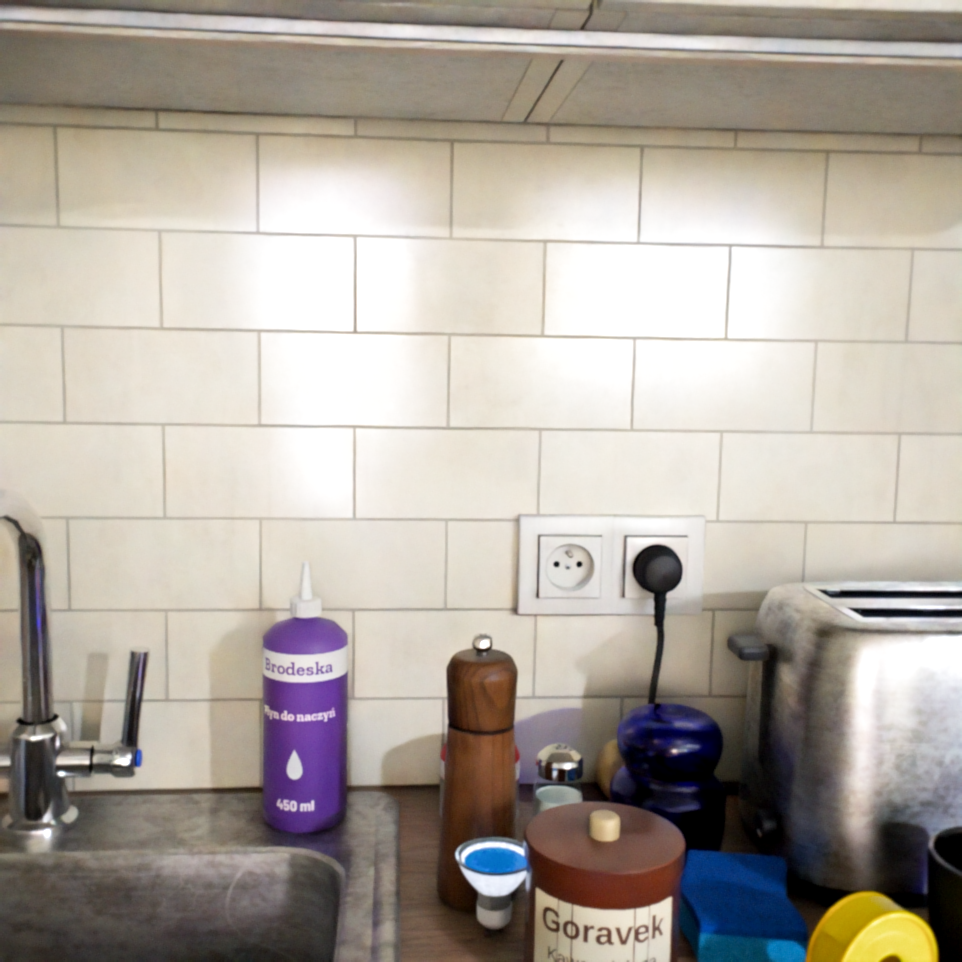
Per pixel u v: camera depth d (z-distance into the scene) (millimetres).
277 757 836
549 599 917
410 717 931
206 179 865
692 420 918
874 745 732
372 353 891
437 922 724
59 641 901
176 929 816
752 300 909
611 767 897
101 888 810
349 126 868
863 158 902
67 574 895
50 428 880
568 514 918
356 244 880
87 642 903
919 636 730
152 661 909
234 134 863
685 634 940
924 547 947
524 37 606
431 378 897
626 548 911
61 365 874
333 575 911
